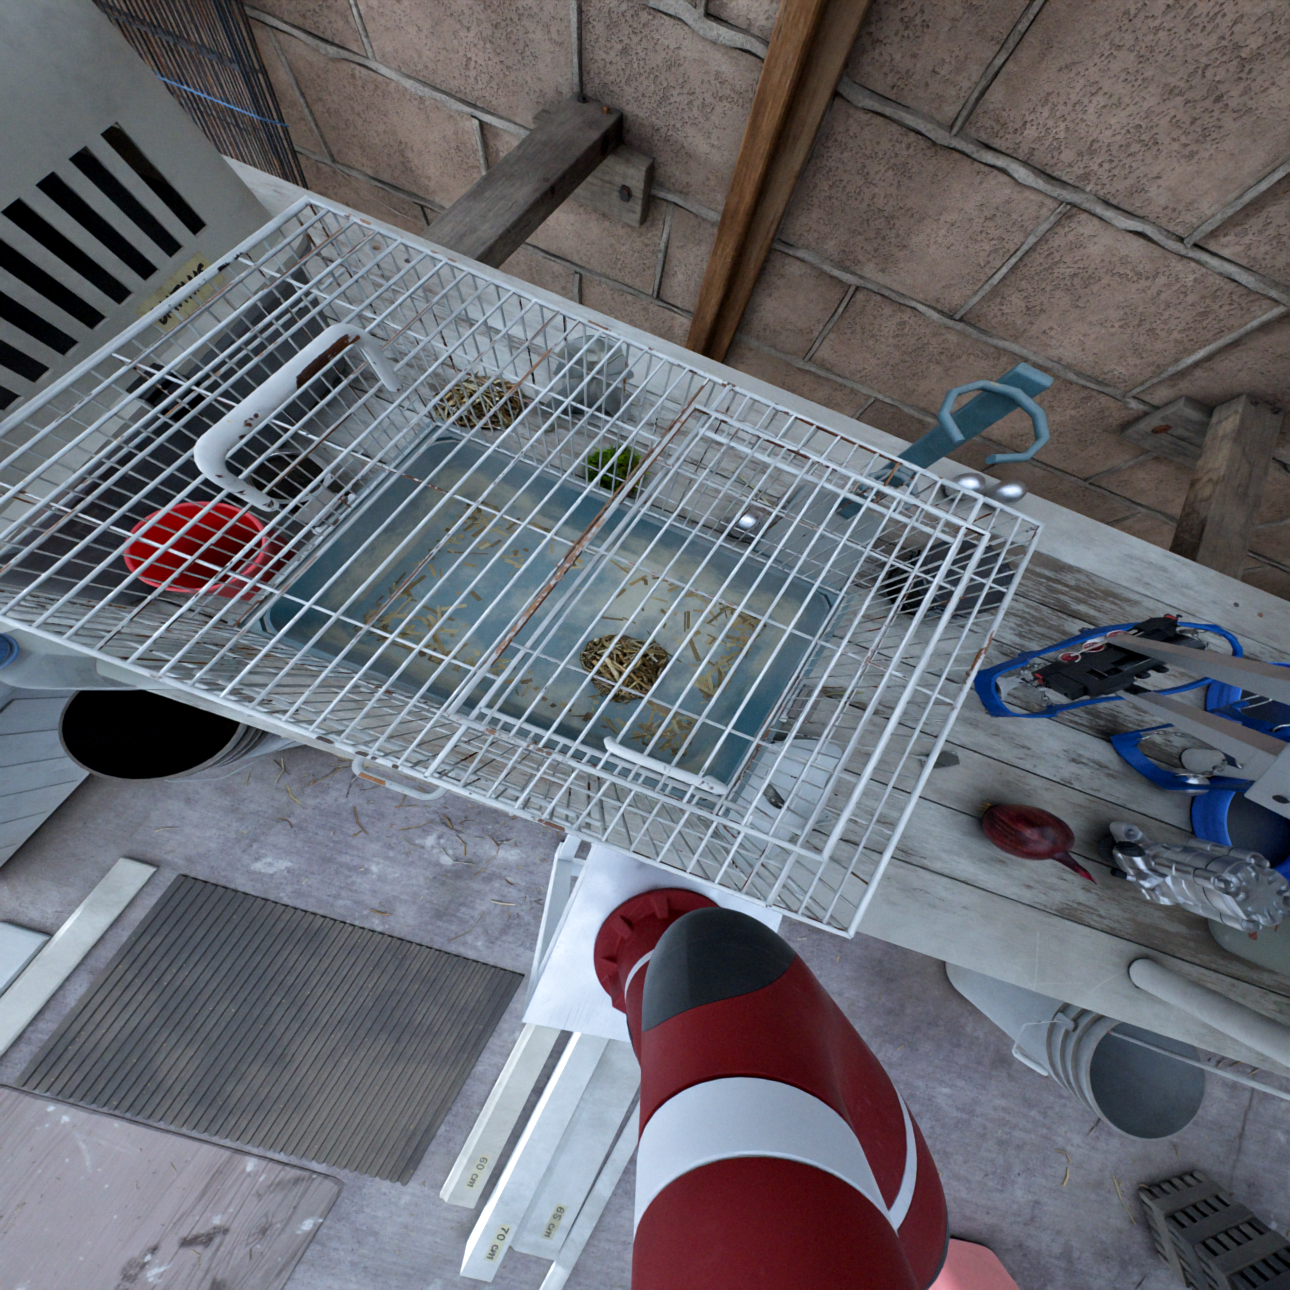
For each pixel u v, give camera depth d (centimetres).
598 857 59.5
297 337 40.3
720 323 91.8
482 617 18.7
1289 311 62.3
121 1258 88.0
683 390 54.0
